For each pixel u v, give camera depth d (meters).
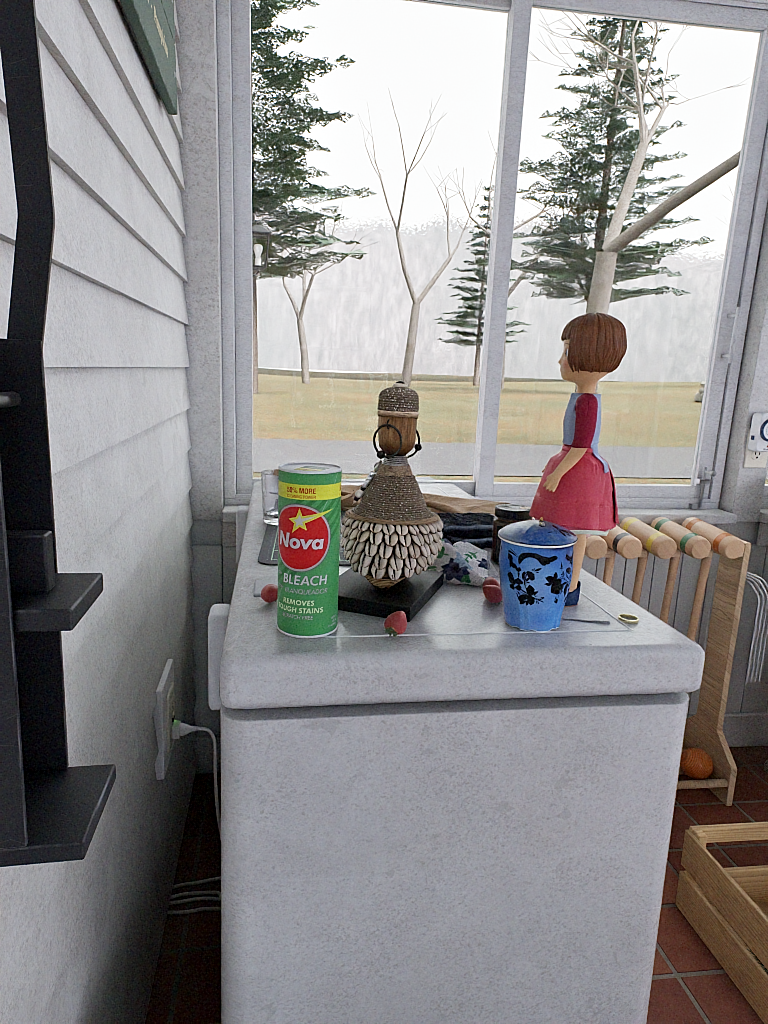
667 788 0.747
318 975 0.728
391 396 0.768
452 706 0.697
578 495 0.793
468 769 0.702
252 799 0.672
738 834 1.434
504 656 0.684
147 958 1.196
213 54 1.503
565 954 0.773
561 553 0.712
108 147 0.879
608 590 0.893
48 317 0.633
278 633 0.705
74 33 0.725
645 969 0.796
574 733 0.713
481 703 0.706
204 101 1.519
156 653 1.241
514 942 0.758
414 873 0.719
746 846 1.670
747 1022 1.220
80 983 0.759
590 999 0.792
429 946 0.742
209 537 1.746
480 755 0.701
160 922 1.308
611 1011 0.800
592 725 0.714
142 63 1.113
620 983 0.794
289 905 0.704
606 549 1.626
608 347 0.767
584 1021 0.797
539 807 0.726
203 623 1.781
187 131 1.527
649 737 0.728
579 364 0.781
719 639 1.842
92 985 0.826
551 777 0.720
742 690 2.088
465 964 0.755
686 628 2.011
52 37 0.638
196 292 1.600
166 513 1.303
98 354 0.797
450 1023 0.768
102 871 0.863
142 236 1.054
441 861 0.721
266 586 0.781
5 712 0.417
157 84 1.169
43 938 0.646
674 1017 1.220
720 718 1.848
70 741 0.700
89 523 0.765
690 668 0.717
